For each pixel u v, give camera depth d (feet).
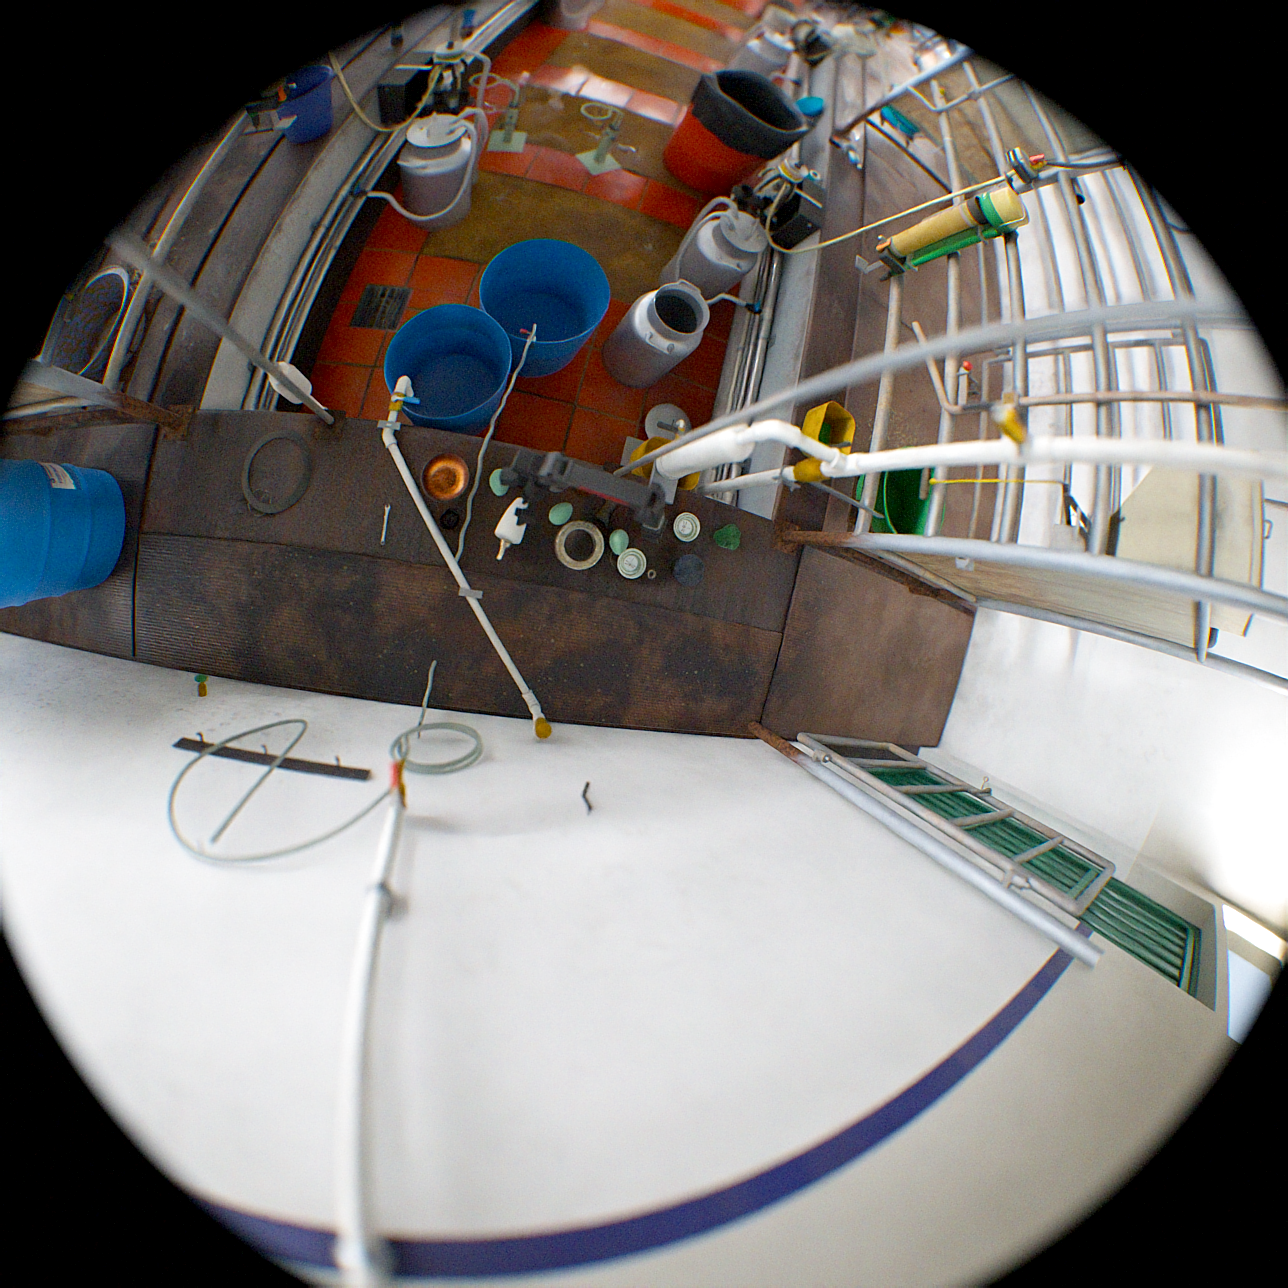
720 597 5.248
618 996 1.654
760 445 5.638
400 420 5.407
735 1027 1.564
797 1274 0.461
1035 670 6.053
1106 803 4.476
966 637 7.268
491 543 4.203
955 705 7.578
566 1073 1.216
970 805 6.175
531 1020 1.422
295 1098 0.712
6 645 1.505
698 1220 0.690
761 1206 0.738
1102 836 4.249
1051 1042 1.248
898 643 6.518
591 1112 1.071
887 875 3.020
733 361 6.548
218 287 2.147
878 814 3.697
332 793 2.464
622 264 5.742
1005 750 6.432
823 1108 1.142
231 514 3.083
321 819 2.179
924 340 2.982
